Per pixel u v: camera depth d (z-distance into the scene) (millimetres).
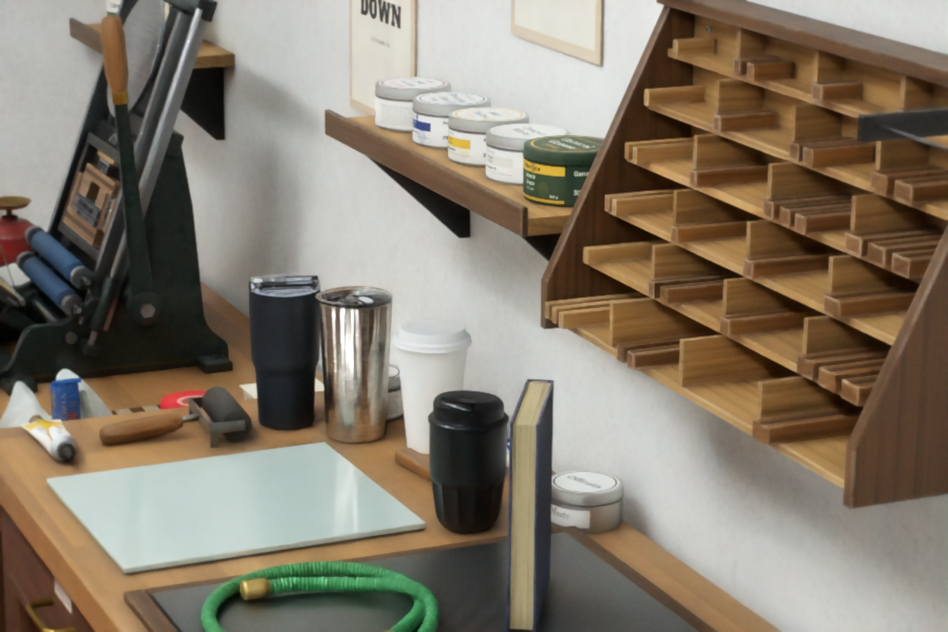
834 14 2247
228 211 3976
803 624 2408
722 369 2243
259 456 2866
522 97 2891
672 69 2469
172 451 2912
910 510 2212
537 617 2368
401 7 3195
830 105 2190
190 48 3453
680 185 2506
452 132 2777
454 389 2894
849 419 2098
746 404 2182
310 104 3567
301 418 2995
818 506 2360
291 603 2421
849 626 2329
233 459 2855
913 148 2099
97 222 3546
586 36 2708
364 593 2449
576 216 2467
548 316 2448
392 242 3322
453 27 3058
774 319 2216
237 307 3982
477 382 3099
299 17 3574
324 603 2422
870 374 2051
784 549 2428
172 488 2756
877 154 2090
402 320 3316
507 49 2916
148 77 3488
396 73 3234
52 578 2713
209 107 3931
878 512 2262
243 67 3833
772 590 2458
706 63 2390
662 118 2478
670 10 2451
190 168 4146
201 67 3846
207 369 3558
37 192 4234
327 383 2939
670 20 2454
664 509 2658
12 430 2982
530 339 2937
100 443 2938
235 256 3966
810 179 2231
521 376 2972
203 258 4128
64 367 3515
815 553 2373
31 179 4224
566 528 2642
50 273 3593
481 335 3073
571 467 2867
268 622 2374
